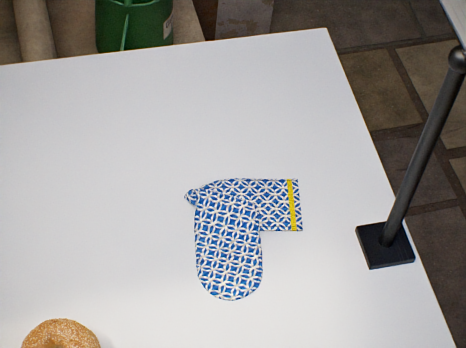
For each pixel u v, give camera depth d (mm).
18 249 1099
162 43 1716
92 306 1063
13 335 1034
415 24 2546
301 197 1178
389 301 1101
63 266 1090
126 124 1223
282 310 1081
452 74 872
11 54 1803
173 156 1199
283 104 1267
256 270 1105
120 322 1055
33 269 1085
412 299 1105
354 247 1141
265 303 1085
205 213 1132
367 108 2347
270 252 1126
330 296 1098
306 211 1166
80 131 1210
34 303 1059
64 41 1771
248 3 2216
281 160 1210
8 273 1079
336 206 1175
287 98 1274
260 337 1059
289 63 1313
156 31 1678
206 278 1093
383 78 2413
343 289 1105
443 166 2263
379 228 1147
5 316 1047
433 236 2134
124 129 1218
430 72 2439
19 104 1227
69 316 1053
